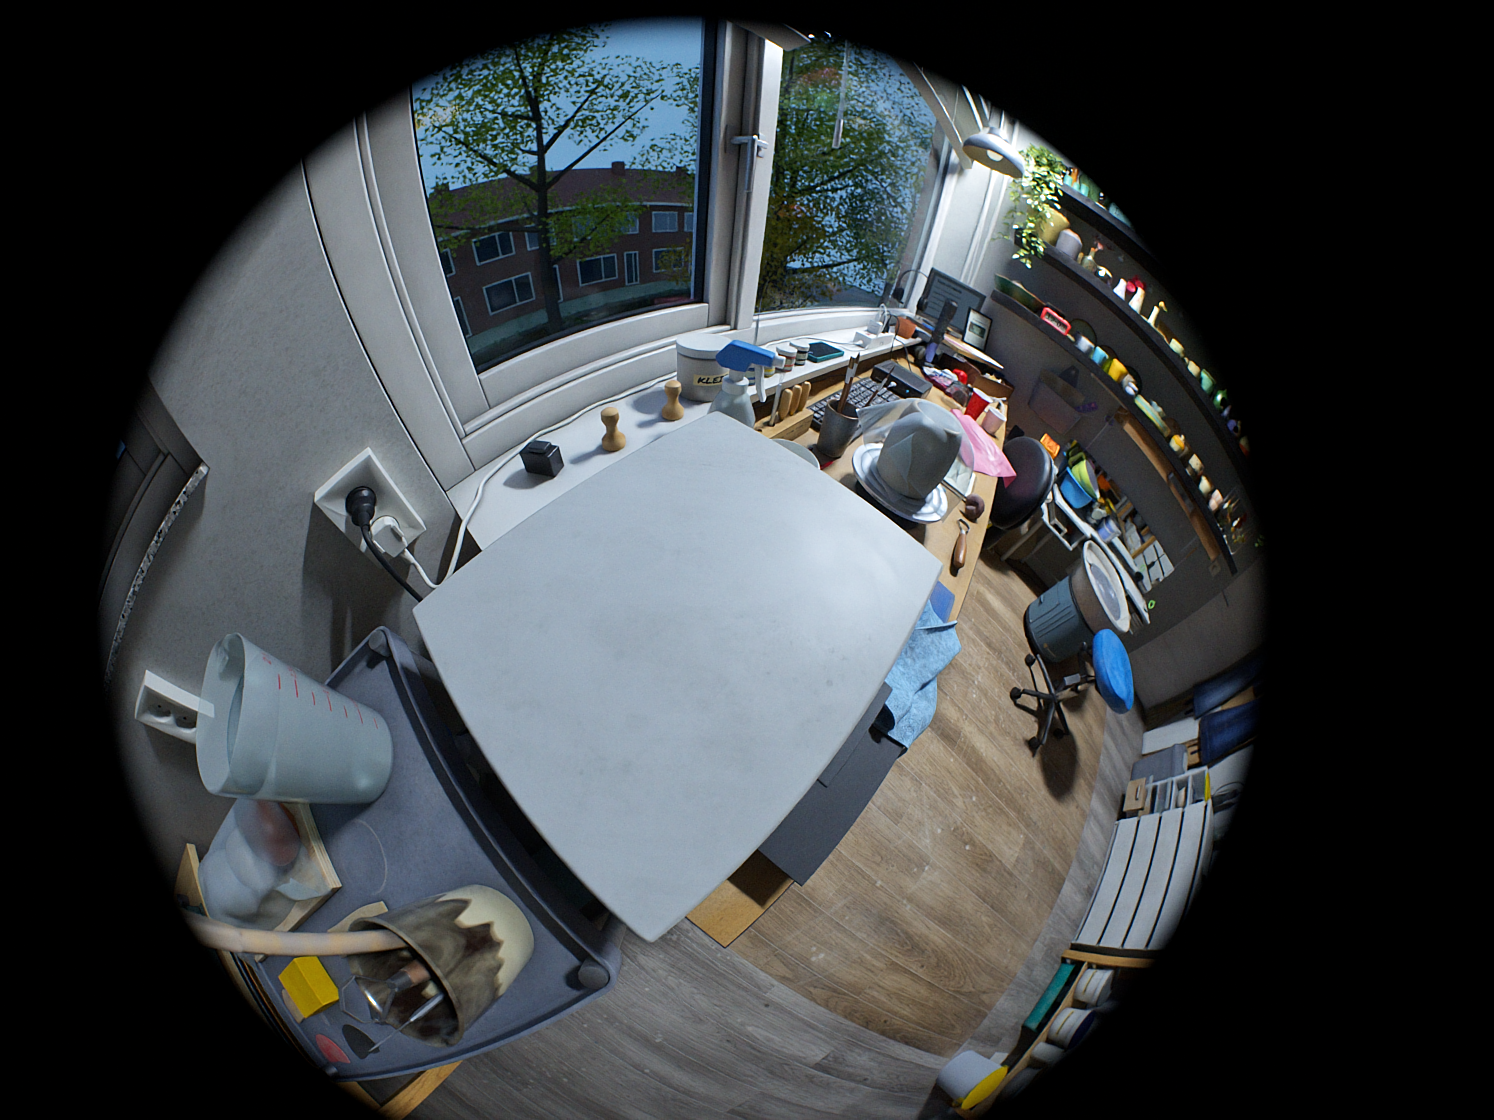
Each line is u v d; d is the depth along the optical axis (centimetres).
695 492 32.1
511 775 19.8
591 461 42.7
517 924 18.2
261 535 17.2
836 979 62.6
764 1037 51.9
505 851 21.5
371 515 25.0
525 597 26.3
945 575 47.7
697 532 29.7
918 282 95.2
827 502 32.2
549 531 29.5
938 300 85.2
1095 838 65.0
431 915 12.6
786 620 25.8
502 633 24.7
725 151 22.3
